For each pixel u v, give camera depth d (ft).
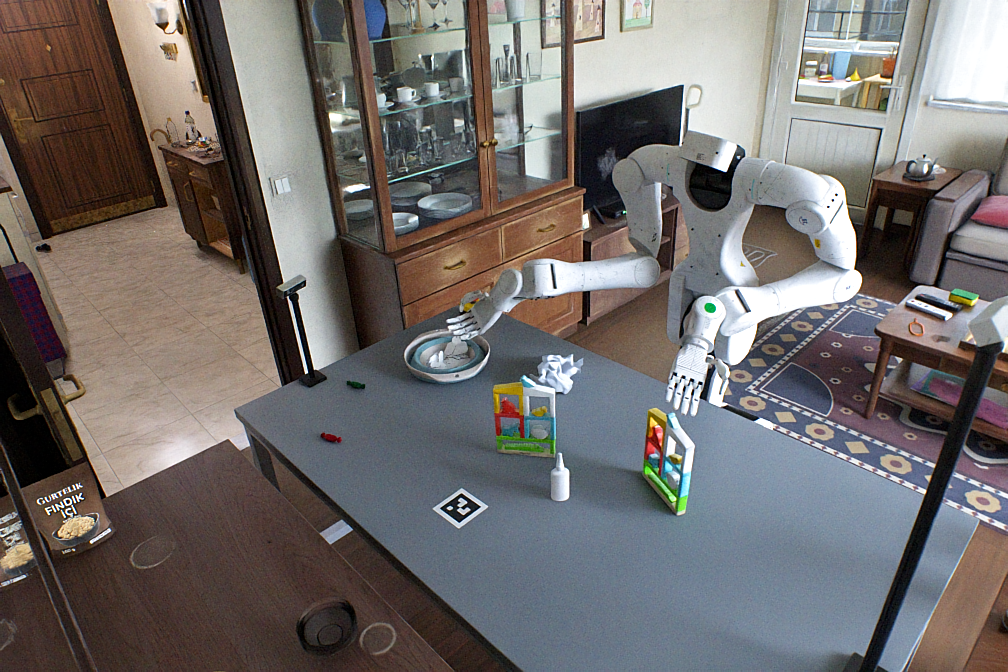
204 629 3.847
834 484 4.702
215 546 4.420
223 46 7.617
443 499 4.804
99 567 4.300
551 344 6.653
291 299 5.838
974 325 2.292
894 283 13.169
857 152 15.507
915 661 6.189
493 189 9.687
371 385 6.177
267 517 4.638
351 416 5.763
